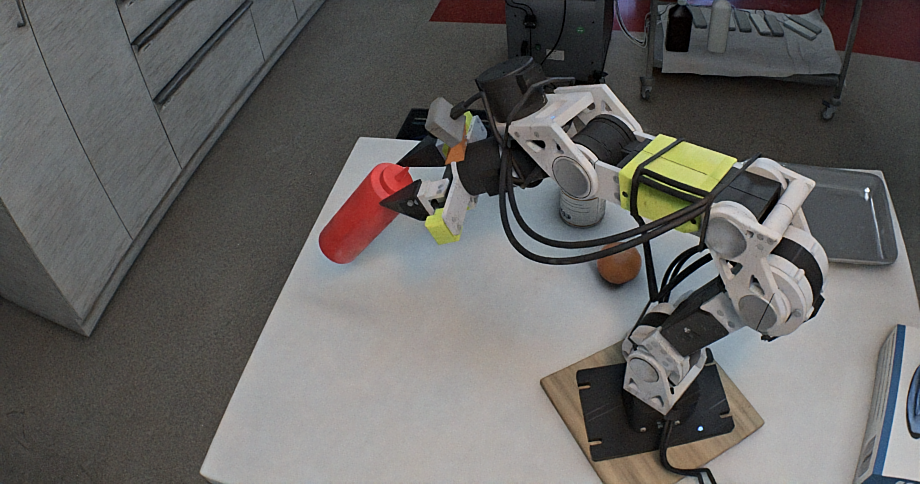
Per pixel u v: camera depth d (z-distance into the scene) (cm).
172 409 157.7
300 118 264.5
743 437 65.9
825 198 96.9
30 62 146.1
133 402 158.5
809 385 70.8
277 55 303.0
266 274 198.4
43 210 154.0
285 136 255.5
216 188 233.3
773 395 70.9
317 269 95.4
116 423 151.8
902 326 67.2
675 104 251.9
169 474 140.1
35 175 150.6
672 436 66.9
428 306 88.7
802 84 256.2
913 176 204.0
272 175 237.0
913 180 202.3
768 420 68.1
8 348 169.7
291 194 227.9
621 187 52.2
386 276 93.6
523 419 73.6
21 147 144.5
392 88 276.2
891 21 296.8
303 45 313.4
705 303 52.2
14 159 141.6
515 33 256.7
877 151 217.7
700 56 237.6
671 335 57.2
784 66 228.5
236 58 258.6
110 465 139.5
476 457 69.9
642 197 50.9
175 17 214.6
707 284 58.5
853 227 90.9
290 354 83.2
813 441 63.9
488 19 317.8
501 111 60.3
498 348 82.3
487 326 85.3
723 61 234.0
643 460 65.8
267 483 67.3
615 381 74.1
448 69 284.4
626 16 310.9
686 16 232.7
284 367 81.5
